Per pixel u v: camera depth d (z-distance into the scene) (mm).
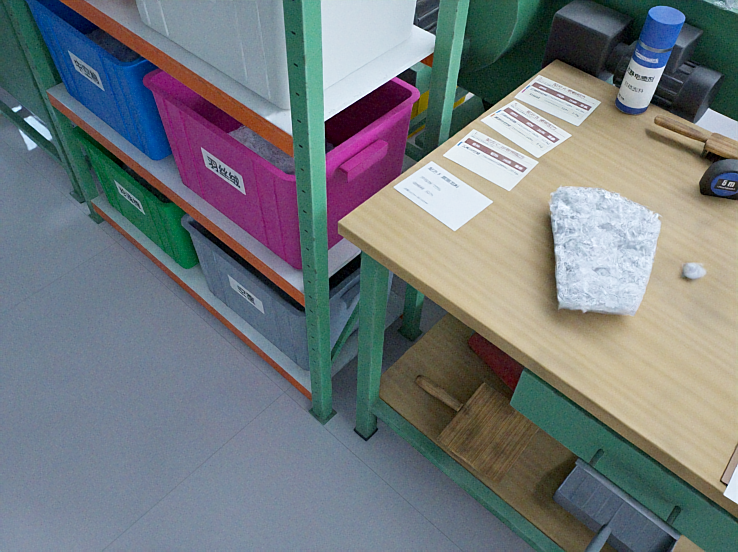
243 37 1068
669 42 1238
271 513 1632
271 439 1755
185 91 1481
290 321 1612
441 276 1084
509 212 1180
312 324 1463
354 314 1603
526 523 1453
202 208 1559
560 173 1248
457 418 1578
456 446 1533
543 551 1419
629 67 1314
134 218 2034
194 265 1986
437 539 1602
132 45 1301
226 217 1543
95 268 2107
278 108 1126
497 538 1607
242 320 1872
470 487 1501
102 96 1634
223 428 1771
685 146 1306
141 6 1242
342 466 1712
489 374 1687
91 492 1655
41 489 1657
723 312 1051
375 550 1583
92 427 1765
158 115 1567
